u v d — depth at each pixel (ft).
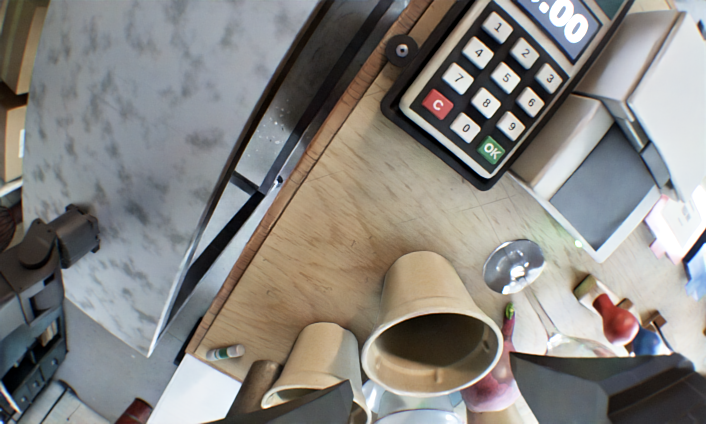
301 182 0.757
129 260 1.117
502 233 0.760
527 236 0.757
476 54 0.505
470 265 0.810
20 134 2.975
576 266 0.782
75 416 8.702
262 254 0.857
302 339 0.891
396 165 0.715
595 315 0.858
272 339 1.010
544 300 0.843
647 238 0.718
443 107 0.553
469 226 0.761
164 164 0.916
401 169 0.717
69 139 0.911
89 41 0.755
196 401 3.268
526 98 0.525
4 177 3.002
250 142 3.794
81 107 0.854
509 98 0.540
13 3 2.065
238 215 2.767
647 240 0.721
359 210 0.771
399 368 0.697
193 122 0.850
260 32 0.731
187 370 3.529
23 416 6.869
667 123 0.386
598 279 0.760
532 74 0.515
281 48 0.746
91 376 7.653
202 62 0.774
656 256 0.684
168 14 0.718
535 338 0.915
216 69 0.780
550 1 0.448
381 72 0.631
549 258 0.779
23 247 0.705
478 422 0.948
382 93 0.650
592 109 0.476
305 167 0.737
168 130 0.866
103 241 1.094
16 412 6.270
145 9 0.712
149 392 7.183
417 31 0.587
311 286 0.888
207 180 0.925
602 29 0.452
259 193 3.275
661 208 0.620
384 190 0.743
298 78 3.418
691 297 0.799
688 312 0.834
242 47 0.751
